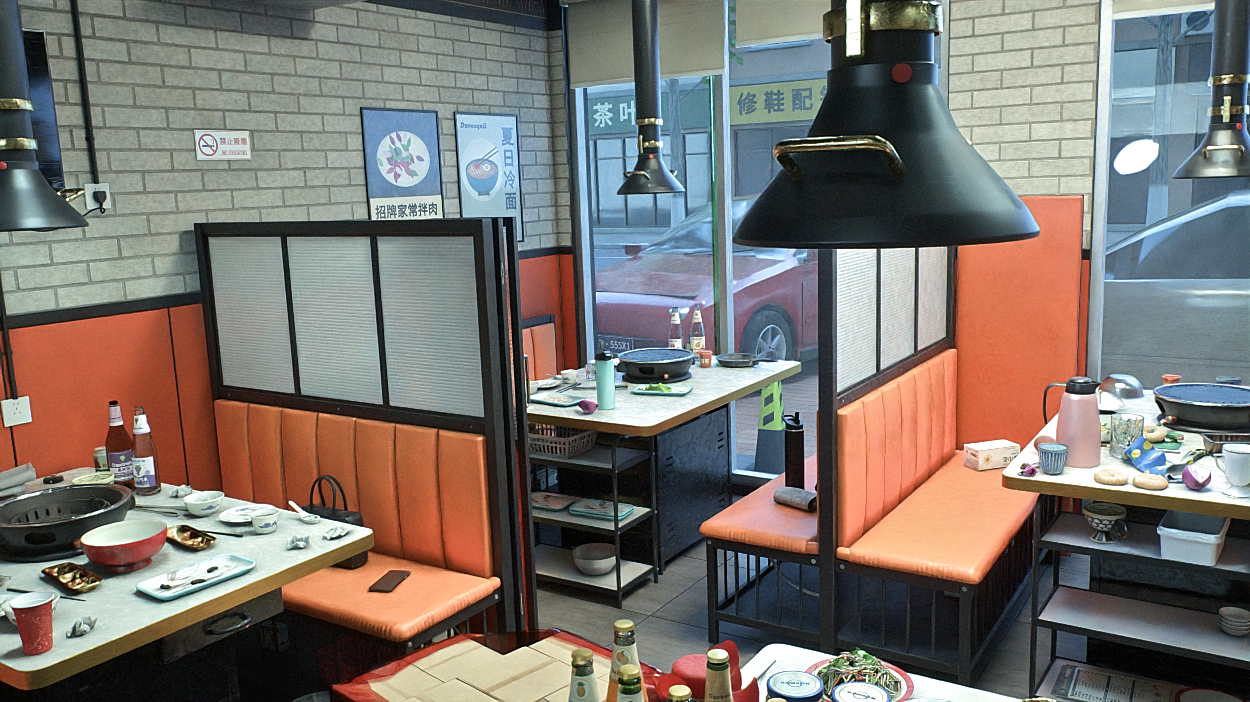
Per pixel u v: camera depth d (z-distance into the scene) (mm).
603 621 3879
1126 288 6064
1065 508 4241
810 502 3634
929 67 984
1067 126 4201
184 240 3799
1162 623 2981
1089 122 4154
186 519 2888
